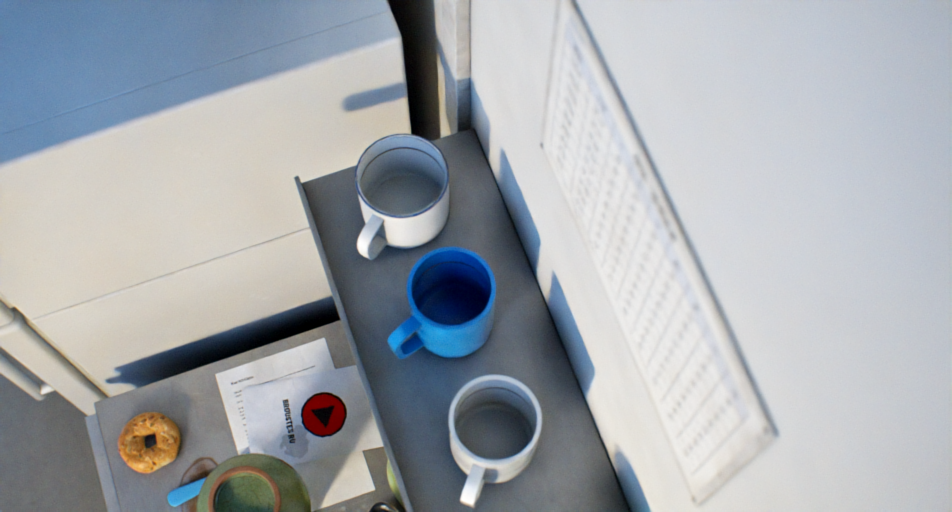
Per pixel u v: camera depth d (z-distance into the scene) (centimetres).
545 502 105.4
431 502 105.3
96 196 120.2
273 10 115.5
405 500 103.6
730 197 55.4
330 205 116.9
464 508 105.1
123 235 130.1
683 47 54.9
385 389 109.5
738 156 52.7
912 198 38.4
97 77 112.5
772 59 45.7
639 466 95.5
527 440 107.1
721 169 55.4
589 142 76.4
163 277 144.2
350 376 161.5
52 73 112.7
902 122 37.4
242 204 133.9
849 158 42.0
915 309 40.7
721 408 66.7
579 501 105.4
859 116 40.2
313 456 157.0
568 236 93.6
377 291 113.4
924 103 35.7
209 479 132.3
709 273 62.2
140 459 153.9
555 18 74.5
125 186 120.5
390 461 105.0
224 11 115.5
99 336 153.2
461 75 112.0
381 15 115.3
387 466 151.0
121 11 115.5
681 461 79.8
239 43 114.0
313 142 126.8
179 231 134.3
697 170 58.7
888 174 39.5
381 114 126.6
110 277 138.5
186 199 128.0
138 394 160.4
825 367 50.5
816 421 53.6
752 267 55.5
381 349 111.0
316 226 116.0
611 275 82.4
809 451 55.7
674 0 53.9
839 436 51.4
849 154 41.9
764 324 56.4
